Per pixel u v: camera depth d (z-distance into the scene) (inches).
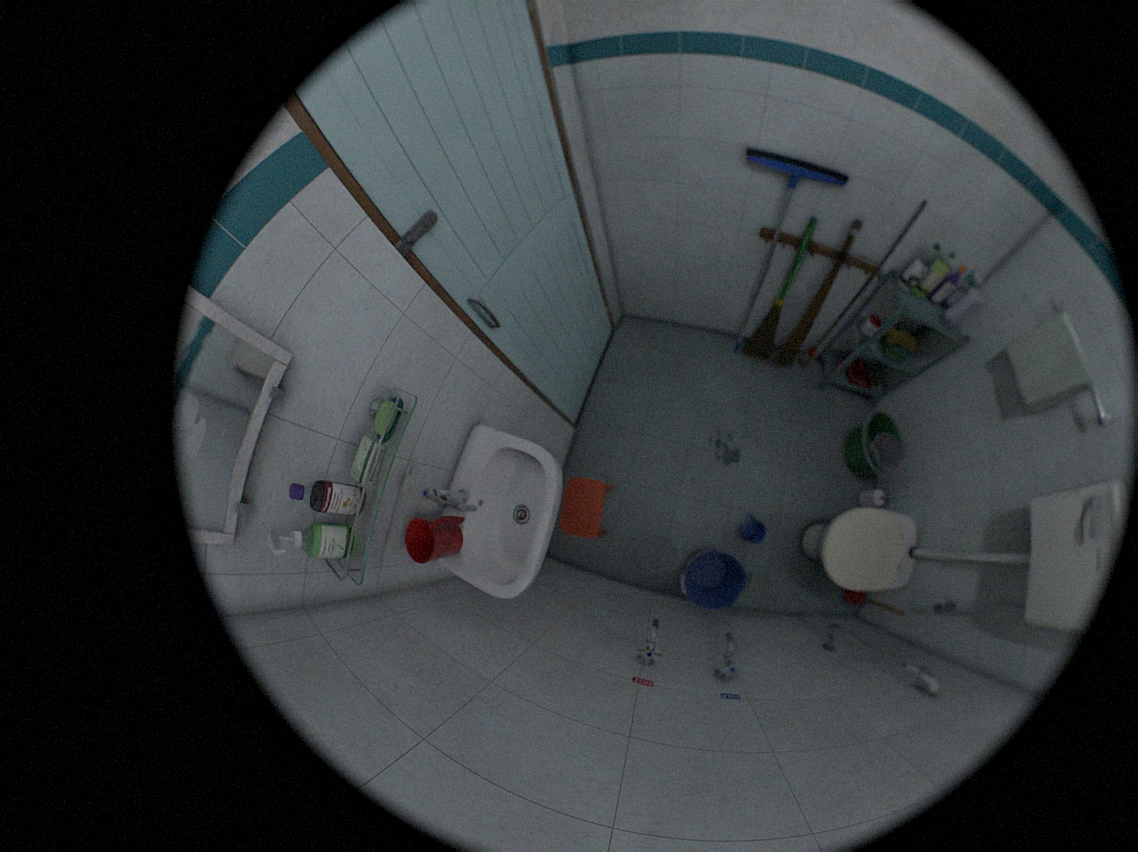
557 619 26.66
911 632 26.25
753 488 54.94
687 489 55.55
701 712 14.81
